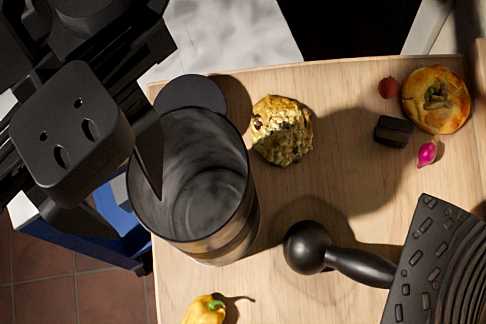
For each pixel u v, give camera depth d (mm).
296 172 672
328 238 633
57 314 1533
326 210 675
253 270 665
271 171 670
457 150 691
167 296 656
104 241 1168
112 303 1550
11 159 291
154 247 655
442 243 541
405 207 683
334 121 678
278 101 655
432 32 845
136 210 465
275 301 667
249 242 637
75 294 1541
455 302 548
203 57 813
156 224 545
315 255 622
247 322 663
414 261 538
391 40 1639
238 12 819
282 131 652
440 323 544
